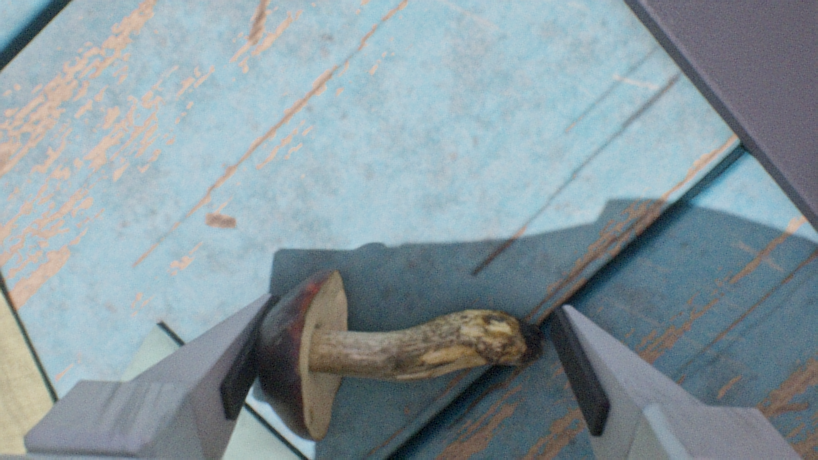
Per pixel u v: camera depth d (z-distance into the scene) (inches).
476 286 4.40
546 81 4.25
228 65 4.19
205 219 4.30
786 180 4.20
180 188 4.27
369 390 4.47
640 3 4.03
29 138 4.21
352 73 4.21
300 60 4.19
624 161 4.32
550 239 4.37
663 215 4.62
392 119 4.25
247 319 3.63
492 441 4.52
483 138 4.28
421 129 4.26
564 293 4.42
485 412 4.50
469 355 3.78
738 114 4.13
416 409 4.50
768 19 4.06
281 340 3.13
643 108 4.28
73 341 4.38
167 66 4.18
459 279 4.39
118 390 2.50
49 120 4.20
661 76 4.26
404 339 3.64
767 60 4.09
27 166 4.23
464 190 4.32
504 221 4.35
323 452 4.52
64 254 4.31
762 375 4.51
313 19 4.16
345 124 4.25
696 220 4.37
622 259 4.51
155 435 2.29
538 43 4.22
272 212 4.31
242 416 4.40
